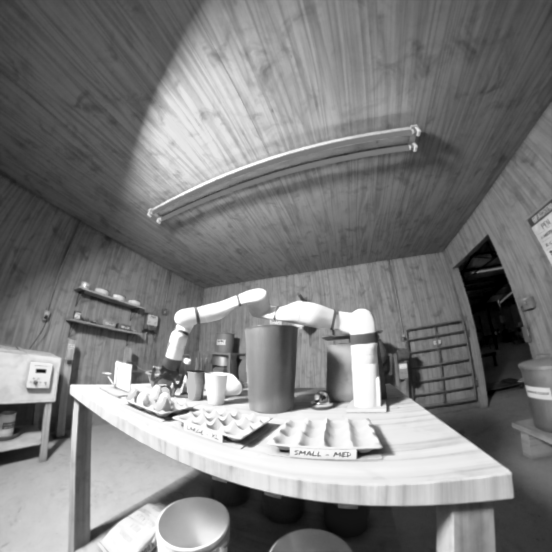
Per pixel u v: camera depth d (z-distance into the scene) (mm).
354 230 2213
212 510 471
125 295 2335
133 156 1188
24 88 540
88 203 1548
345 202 1784
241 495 690
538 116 641
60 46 453
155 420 405
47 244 1406
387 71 708
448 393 1914
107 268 2113
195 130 1086
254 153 1303
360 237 2347
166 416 436
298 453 279
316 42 628
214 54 671
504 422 1131
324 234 2312
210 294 3954
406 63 647
